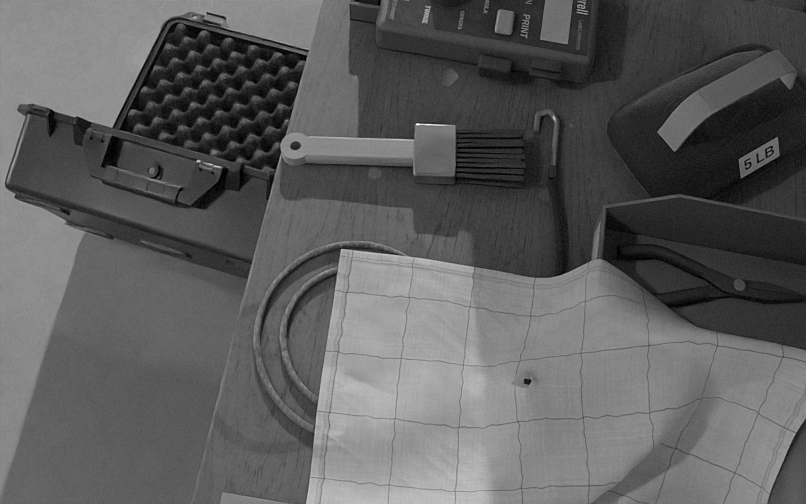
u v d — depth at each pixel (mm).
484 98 818
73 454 1480
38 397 1515
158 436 1496
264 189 1279
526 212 775
